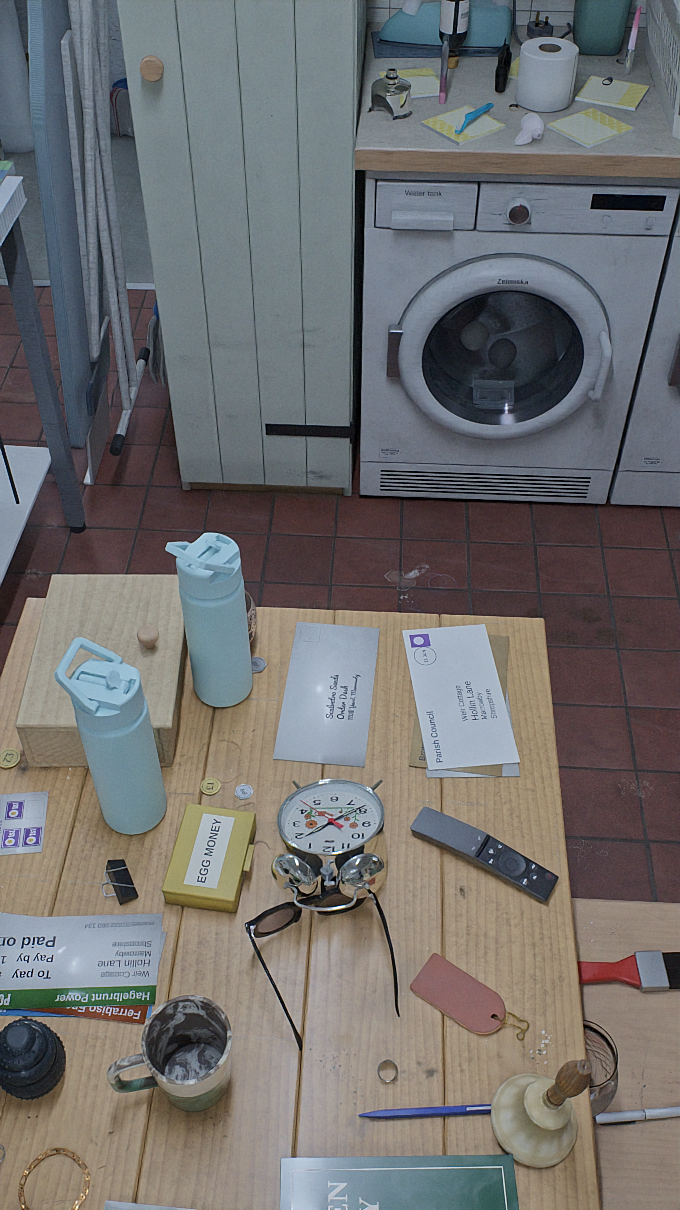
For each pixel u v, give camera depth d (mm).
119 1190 1011
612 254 2222
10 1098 1066
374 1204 989
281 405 2532
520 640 1458
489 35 2336
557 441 2573
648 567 2587
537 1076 1066
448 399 2474
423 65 2322
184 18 1933
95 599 1395
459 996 1129
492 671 1417
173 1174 1020
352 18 1918
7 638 2441
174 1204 1003
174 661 1326
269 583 2554
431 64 2325
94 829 1266
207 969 1153
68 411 2524
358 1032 1109
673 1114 1321
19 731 1271
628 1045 1386
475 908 1199
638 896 2019
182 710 1381
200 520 2695
